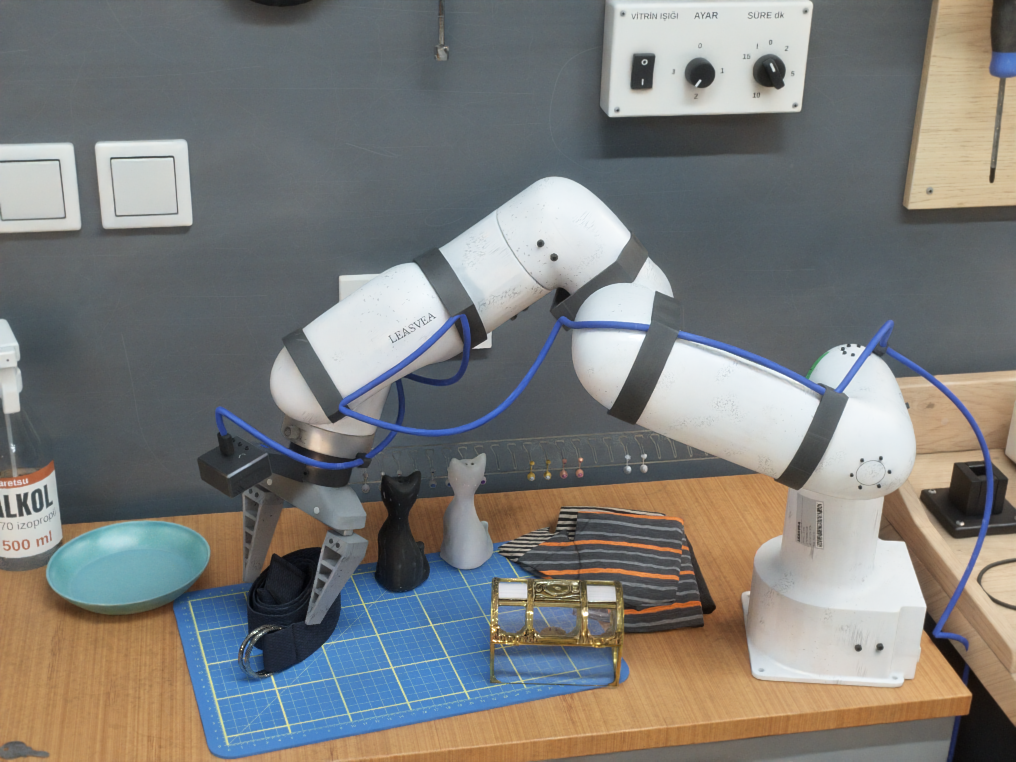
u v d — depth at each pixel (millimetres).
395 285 1168
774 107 1429
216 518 1509
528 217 1169
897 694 1282
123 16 1316
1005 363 1652
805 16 1395
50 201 1363
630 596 1372
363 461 1257
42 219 1372
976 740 1371
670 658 1319
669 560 1416
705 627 1363
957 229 1568
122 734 1207
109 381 1461
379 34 1365
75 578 1398
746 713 1253
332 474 1265
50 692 1252
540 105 1423
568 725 1233
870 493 1138
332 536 1257
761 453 1122
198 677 1271
